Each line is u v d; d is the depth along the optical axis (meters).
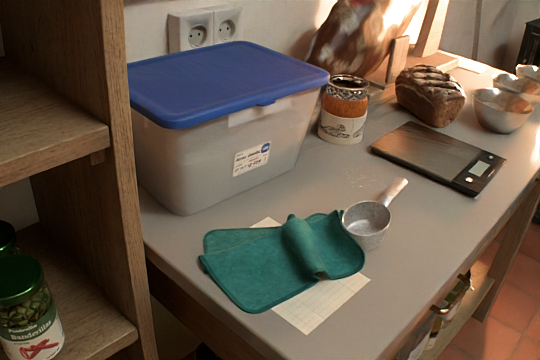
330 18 0.925
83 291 0.671
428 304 0.577
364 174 0.811
